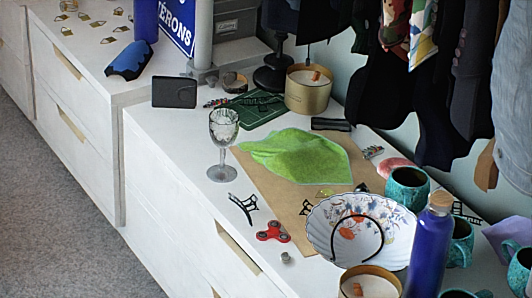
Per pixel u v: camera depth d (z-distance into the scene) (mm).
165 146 2391
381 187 2298
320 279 2038
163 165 2396
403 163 2343
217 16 2762
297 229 2158
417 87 1631
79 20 2880
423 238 1861
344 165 2356
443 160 1644
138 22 2748
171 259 2518
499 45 1403
